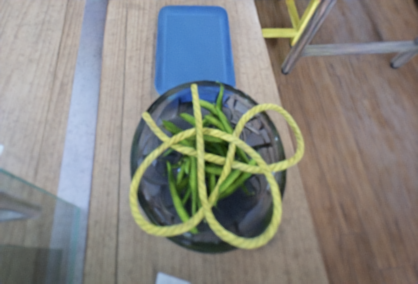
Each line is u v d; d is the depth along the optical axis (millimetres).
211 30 627
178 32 622
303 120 1455
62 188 455
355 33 1755
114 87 554
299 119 1457
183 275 404
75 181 461
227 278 403
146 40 614
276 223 358
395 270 1136
